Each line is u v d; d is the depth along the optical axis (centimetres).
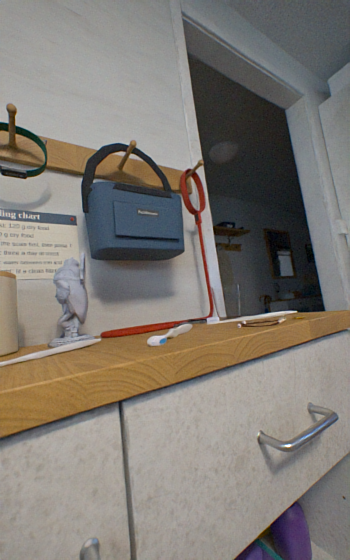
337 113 151.6
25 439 17.7
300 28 138.8
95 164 61.0
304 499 51.8
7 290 40.3
